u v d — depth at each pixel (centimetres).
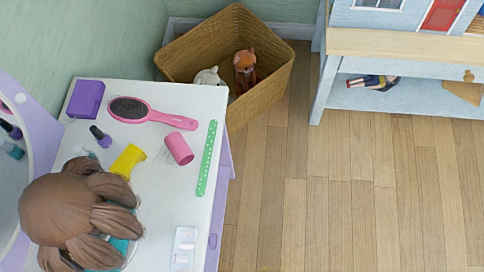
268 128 146.5
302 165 139.0
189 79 154.7
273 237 128.0
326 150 141.3
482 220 126.6
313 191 134.5
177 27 166.1
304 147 142.2
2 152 60.1
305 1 145.7
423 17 95.7
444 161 137.1
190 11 157.8
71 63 88.1
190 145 76.7
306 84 154.7
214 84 131.5
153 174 74.3
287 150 142.0
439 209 129.4
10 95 61.2
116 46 112.2
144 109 79.4
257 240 127.9
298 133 144.9
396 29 101.6
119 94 83.1
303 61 159.8
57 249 47.0
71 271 49.4
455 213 128.4
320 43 149.0
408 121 145.0
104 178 51.3
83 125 80.0
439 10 92.9
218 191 122.1
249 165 140.0
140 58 132.5
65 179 47.7
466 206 129.2
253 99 131.1
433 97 134.7
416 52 98.8
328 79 116.2
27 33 70.5
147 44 138.6
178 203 71.5
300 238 127.5
